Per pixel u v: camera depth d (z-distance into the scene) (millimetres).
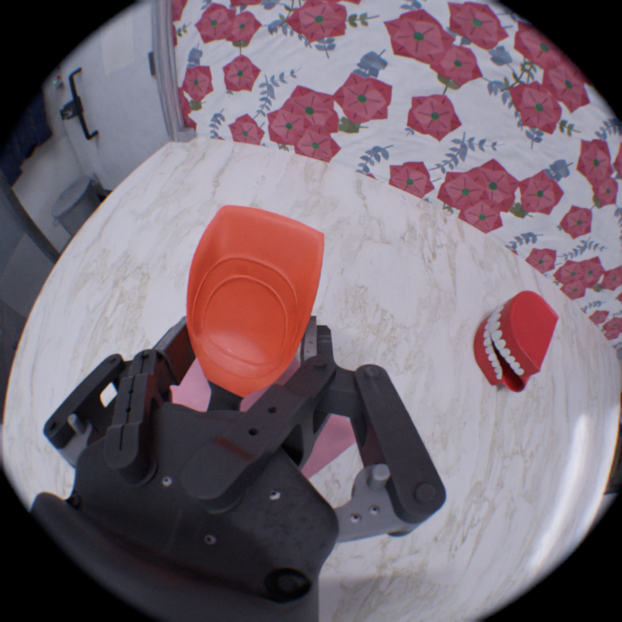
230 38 194
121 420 53
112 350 218
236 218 105
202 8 123
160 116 532
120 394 62
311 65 232
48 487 103
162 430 59
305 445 77
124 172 820
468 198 332
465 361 264
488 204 320
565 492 171
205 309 124
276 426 59
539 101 129
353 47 190
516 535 151
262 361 125
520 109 161
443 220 363
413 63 185
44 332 202
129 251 274
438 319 283
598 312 313
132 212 303
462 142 257
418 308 286
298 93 282
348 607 117
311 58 221
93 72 272
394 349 261
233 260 114
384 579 141
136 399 62
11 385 143
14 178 359
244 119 348
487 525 169
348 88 254
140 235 286
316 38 187
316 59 221
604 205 160
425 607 104
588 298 314
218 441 52
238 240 109
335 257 302
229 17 153
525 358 189
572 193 200
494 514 176
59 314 219
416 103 238
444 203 364
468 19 82
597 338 327
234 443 53
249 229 106
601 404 250
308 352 100
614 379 285
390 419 66
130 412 57
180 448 55
